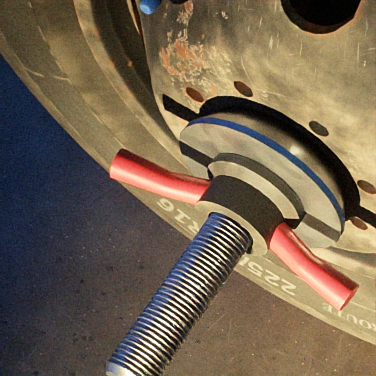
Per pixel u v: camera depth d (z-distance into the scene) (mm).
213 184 782
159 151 1016
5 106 1730
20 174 1685
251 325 1606
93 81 956
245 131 740
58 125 1721
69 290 1616
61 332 1590
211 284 760
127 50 926
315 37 690
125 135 1005
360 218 818
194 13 739
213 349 1589
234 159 771
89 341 1587
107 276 1626
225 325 1604
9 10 895
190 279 755
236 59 722
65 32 902
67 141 1710
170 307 745
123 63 932
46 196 1673
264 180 763
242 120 751
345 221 838
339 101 701
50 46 922
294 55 698
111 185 1684
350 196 797
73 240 1646
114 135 1011
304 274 774
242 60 719
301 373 1581
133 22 916
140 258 1640
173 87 809
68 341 1585
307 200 773
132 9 880
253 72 722
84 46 921
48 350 1579
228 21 718
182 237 1655
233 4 713
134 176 796
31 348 1579
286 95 723
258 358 1587
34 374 1564
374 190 775
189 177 796
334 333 1606
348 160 751
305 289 1062
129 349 736
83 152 1704
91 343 1586
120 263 1635
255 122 749
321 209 773
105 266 1632
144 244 1649
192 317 752
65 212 1664
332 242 811
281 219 783
